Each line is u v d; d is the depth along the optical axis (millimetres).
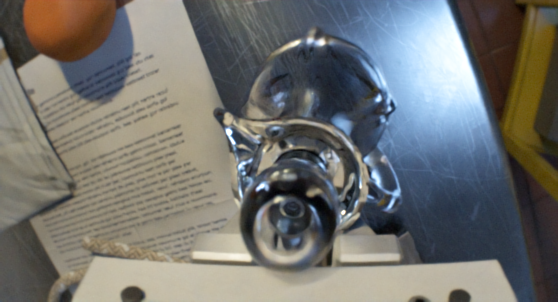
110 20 246
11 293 370
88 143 301
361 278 112
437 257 298
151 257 313
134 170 303
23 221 335
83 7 224
